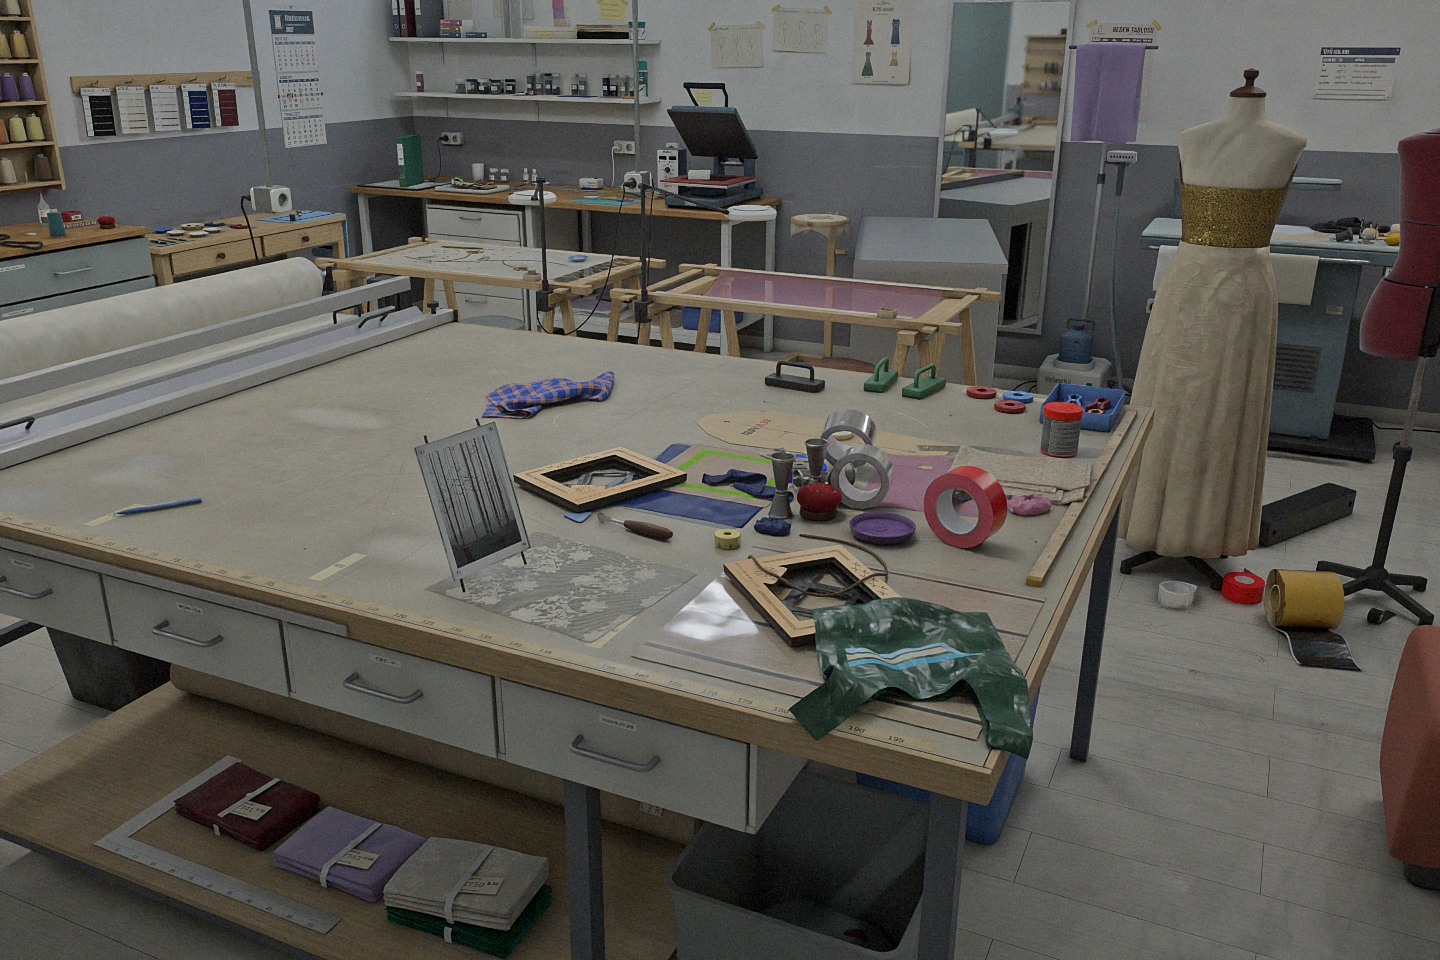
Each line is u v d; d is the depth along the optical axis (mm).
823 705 1470
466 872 2214
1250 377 3715
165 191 5871
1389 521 3763
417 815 2524
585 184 6844
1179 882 2578
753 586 1800
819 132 6334
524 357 3146
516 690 1709
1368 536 4346
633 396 2815
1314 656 3501
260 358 2981
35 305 4752
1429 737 2401
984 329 4809
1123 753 3035
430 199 7498
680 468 2348
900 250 4983
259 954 2369
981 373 4872
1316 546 4260
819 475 2177
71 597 2099
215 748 2757
